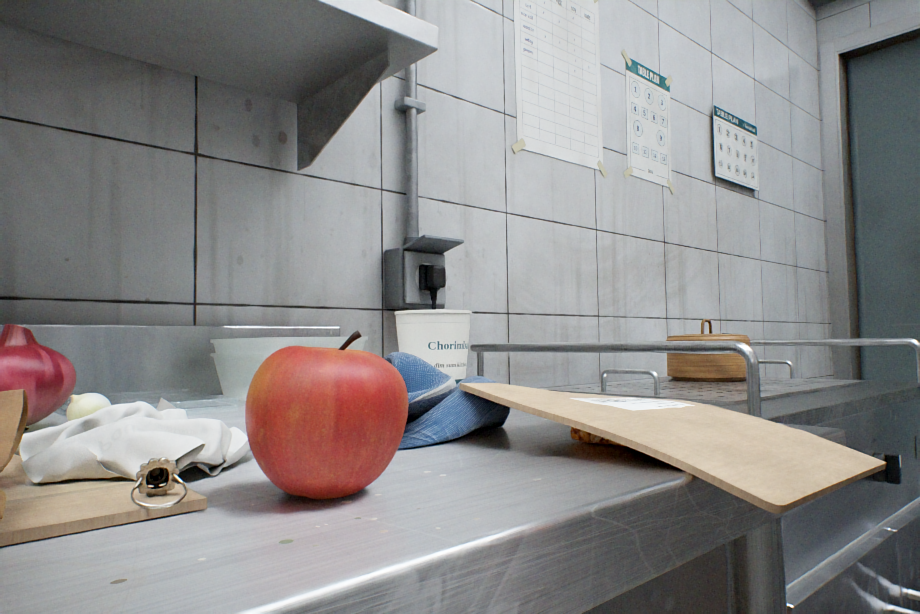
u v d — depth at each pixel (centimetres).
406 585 18.1
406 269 100.1
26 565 18.5
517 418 51.7
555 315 133.1
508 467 31.5
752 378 67.4
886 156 236.5
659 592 73.9
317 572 17.4
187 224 82.8
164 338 77.0
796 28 236.0
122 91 78.4
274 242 90.9
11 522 21.4
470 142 118.6
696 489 29.6
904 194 232.0
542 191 132.2
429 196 111.1
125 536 21.1
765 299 205.9
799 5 239.2
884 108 237.5
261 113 90.6
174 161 82.1
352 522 22.2
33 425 52.2
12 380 46.0
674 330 165.9
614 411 38.1
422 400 40.6
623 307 150.4
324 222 96.6
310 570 17.6
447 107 115.1
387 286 102.5
